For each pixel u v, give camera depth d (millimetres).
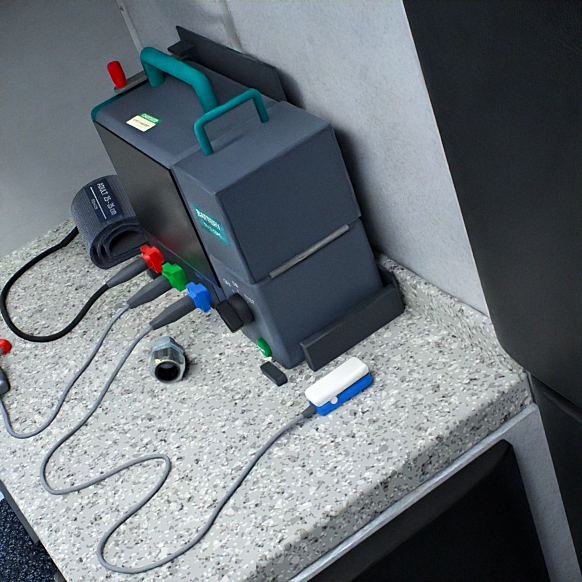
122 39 1530
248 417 1138
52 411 1245
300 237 1108
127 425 1186
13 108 1490
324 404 1100
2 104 1480
